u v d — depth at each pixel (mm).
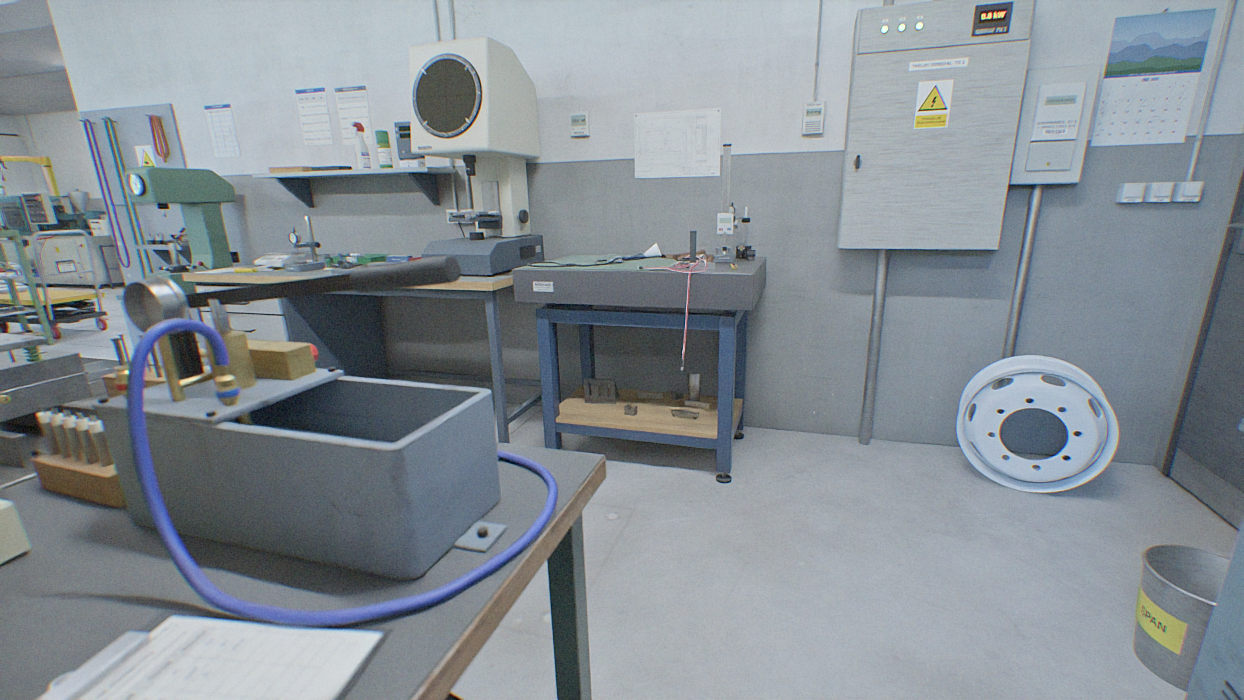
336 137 3206
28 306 5303
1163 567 1483
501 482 771
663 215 2783
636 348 3021
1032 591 1701
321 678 452
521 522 674
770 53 2453
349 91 3098
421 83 2399
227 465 601
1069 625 1566
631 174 2774
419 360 3468
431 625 512
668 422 2469
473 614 525
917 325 2580
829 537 1990
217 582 577
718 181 2663
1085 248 2313
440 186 3099
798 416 2862
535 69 2770
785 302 2726
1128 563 1820
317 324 2961
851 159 2279
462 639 501
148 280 609
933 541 1955
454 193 3065
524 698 1369
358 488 553
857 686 1385
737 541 1977
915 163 2217
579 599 865
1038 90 2121
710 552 1919
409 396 717
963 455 2591
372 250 3347
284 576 584
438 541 598
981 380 2393
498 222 2728
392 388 721
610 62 2658
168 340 629
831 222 2567
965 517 2096
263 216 3516
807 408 2837
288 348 711
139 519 676
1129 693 1351
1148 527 2012
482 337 3288
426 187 3007
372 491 548
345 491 559
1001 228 2380
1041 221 2331
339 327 3103
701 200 2710
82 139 9496
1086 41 2133
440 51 2363
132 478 657
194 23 3275
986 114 2106
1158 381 2365
